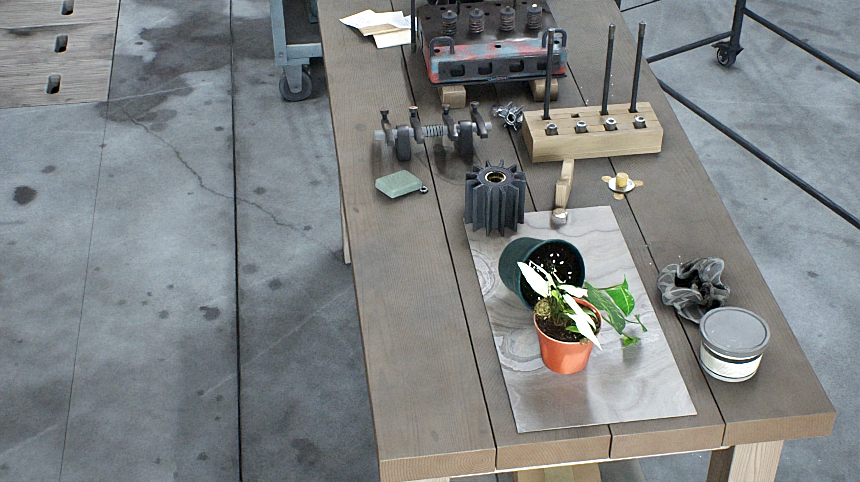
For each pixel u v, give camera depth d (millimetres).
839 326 2934
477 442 1583
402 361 1700
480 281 1828
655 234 1918
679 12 4152
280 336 2916
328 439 2661
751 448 1735
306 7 3795
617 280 1828
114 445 2652
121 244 3192
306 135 3584
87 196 3356
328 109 3693
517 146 2110
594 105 2210
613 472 2203
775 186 3375
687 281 1818
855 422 2694
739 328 1660
